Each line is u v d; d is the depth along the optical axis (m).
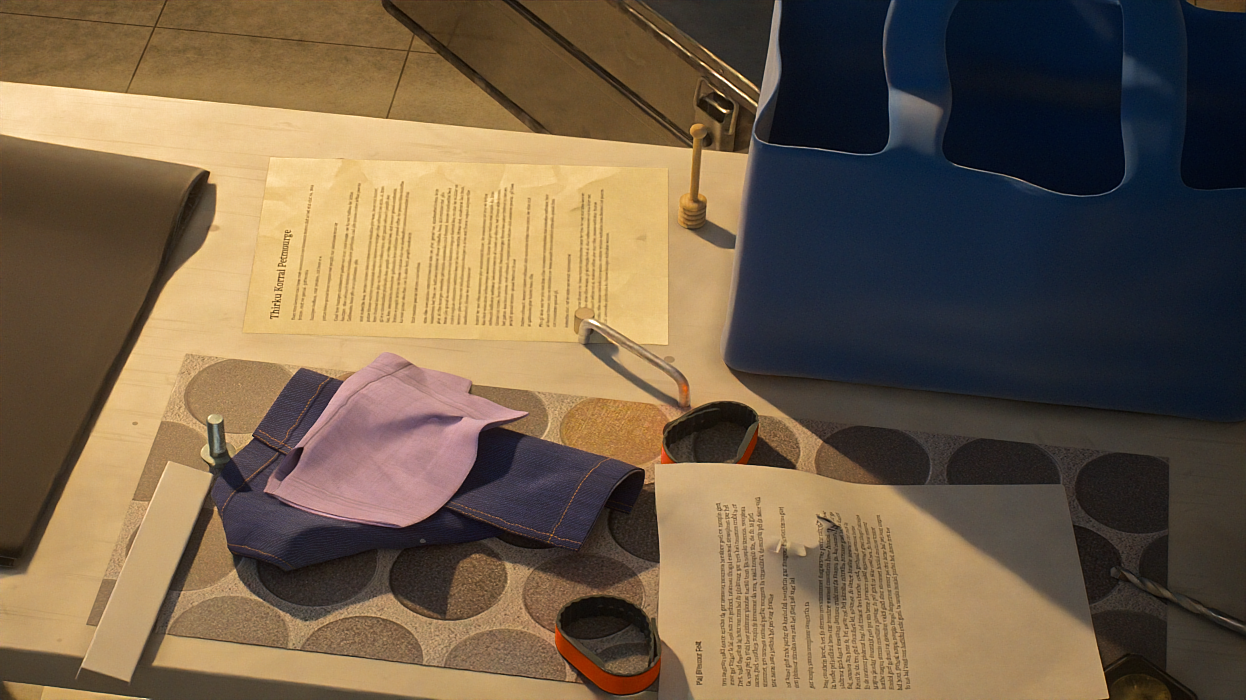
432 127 2.317
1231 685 1.884
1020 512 2.001
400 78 3.478
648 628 1.894
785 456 2.042
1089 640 1.912
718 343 2.130
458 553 1.971
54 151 2.248
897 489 2.017
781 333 2.062
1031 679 1.887
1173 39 1.929
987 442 2.053
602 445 2.049
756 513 1.964
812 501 1.979
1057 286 1.950
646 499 2.010
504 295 2.168
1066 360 2.024
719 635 1.916
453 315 2.151
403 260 2.197
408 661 1.898
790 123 2.192
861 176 1.935
